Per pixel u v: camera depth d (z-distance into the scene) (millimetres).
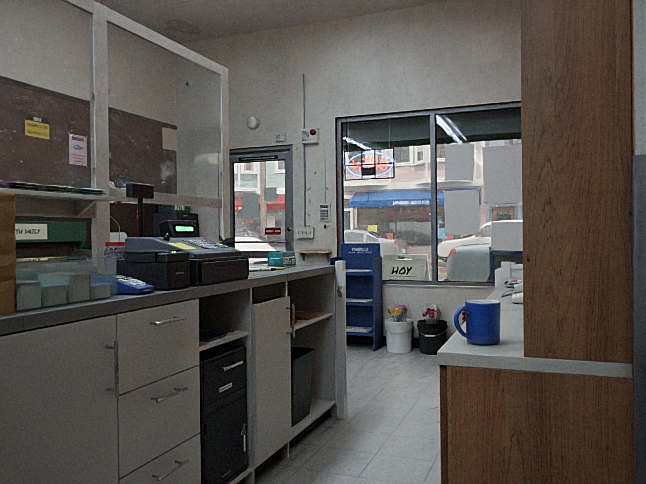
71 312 1606
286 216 6402
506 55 5444
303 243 6235
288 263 3421
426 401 3934
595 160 1124
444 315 5685
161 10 5781
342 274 3571
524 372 1177
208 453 2298
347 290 6036
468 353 1219
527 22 1167
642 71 1076
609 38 1113
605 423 1123
